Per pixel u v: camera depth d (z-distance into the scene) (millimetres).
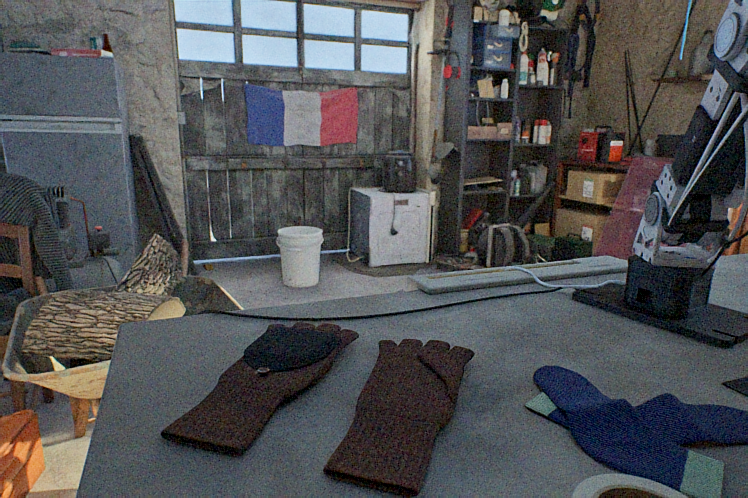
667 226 634
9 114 2597
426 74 4262
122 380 506
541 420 447
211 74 3867
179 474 372
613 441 410
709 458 395
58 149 2703
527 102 4533
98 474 371
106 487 358
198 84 3874
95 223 2845
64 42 3240
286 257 3535
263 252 4322
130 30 3351
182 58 3804
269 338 548
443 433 425
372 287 3601
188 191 4019
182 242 2324
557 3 4099
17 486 1506
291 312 695
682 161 604
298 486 361
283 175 4267
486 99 4063
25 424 1560
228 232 4206
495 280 821
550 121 4437
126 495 351
